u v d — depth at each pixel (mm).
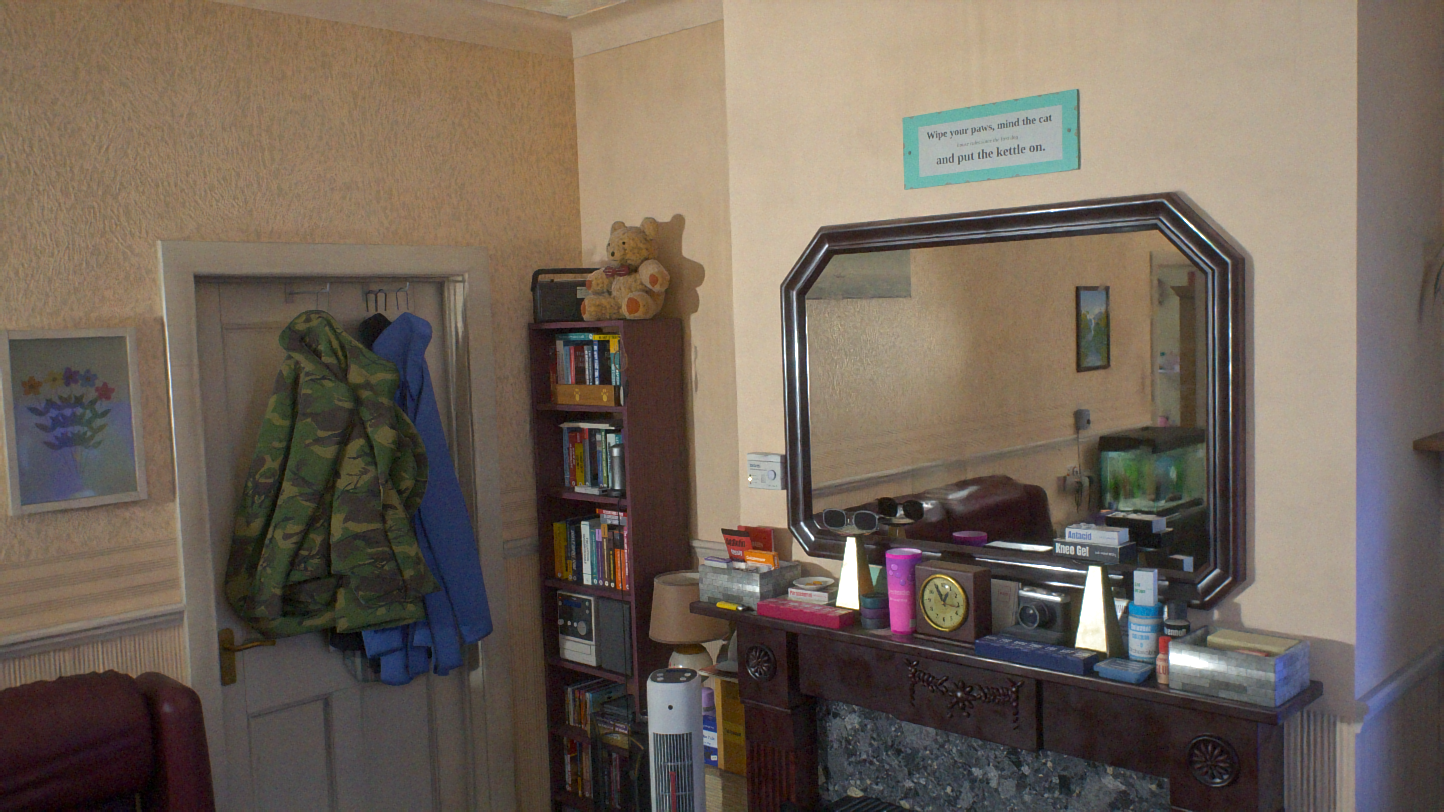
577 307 3955
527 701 4045
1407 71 2223
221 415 3393
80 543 3048
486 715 3925
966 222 2524
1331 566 2116
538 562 4062
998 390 2521
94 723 2831
